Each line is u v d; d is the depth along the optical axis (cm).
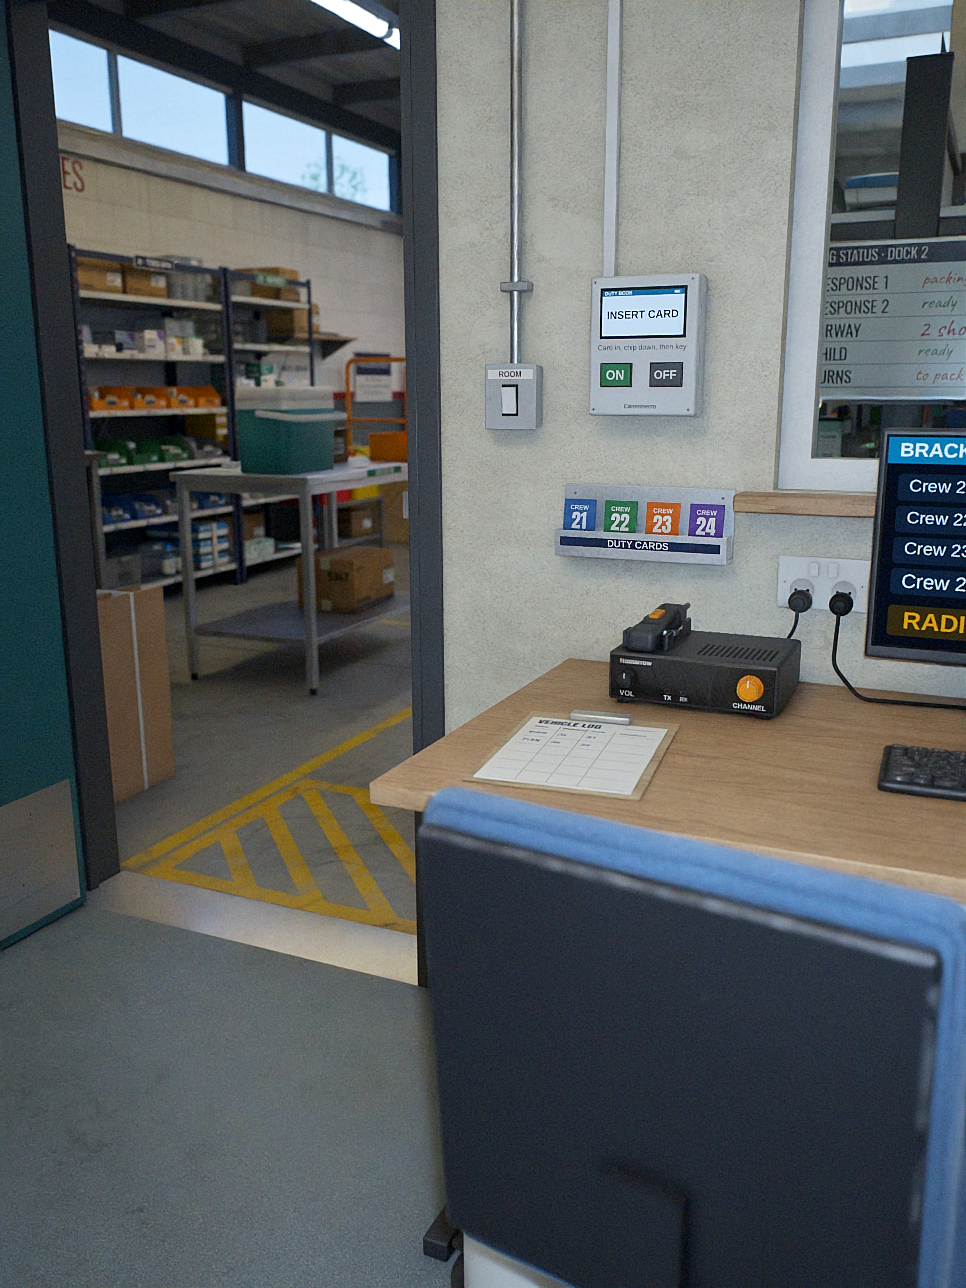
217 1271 156.8
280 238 787.4
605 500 190.0
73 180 611.5
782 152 170.1
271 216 775.7
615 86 176.6
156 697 345.4
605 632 198.6
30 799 248.7
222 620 484.7
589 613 199.1
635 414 182.0
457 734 157.9
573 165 183.7
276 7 666.7
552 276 189.1
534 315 191.8
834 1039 73.2
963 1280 96.5
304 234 813.4
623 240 182.9
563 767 142.4
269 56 733.9
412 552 210.2
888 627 157.7
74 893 263.8
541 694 178.2
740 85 170.6
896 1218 74.4
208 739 393.7
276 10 672.0
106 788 277.8
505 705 172.1
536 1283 143.5
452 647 212.3
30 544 242.3
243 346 684.1
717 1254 83.8
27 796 247.8
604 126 180.3
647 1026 81.3
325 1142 183.4
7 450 234.4
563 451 194.8
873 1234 75.8
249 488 441.6
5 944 246.1
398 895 272.4
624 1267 87.1
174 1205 169.4
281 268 720.0
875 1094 72.7
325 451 459.0
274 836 308.3
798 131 172.7
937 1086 73.2
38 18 237.7
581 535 190.9
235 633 460.0
